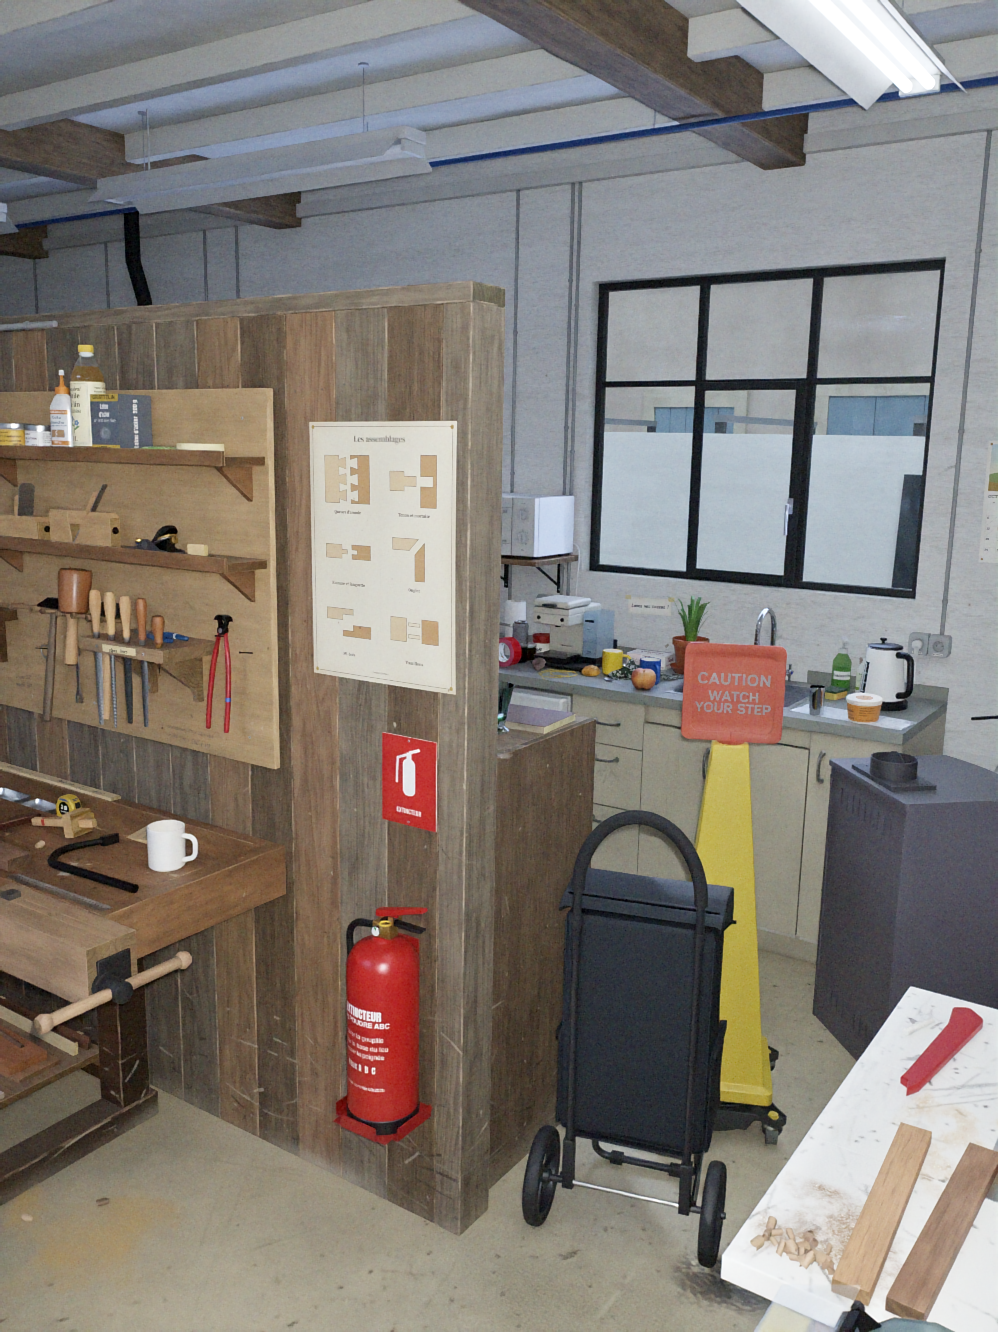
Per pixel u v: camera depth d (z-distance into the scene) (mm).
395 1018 2440
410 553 2392
